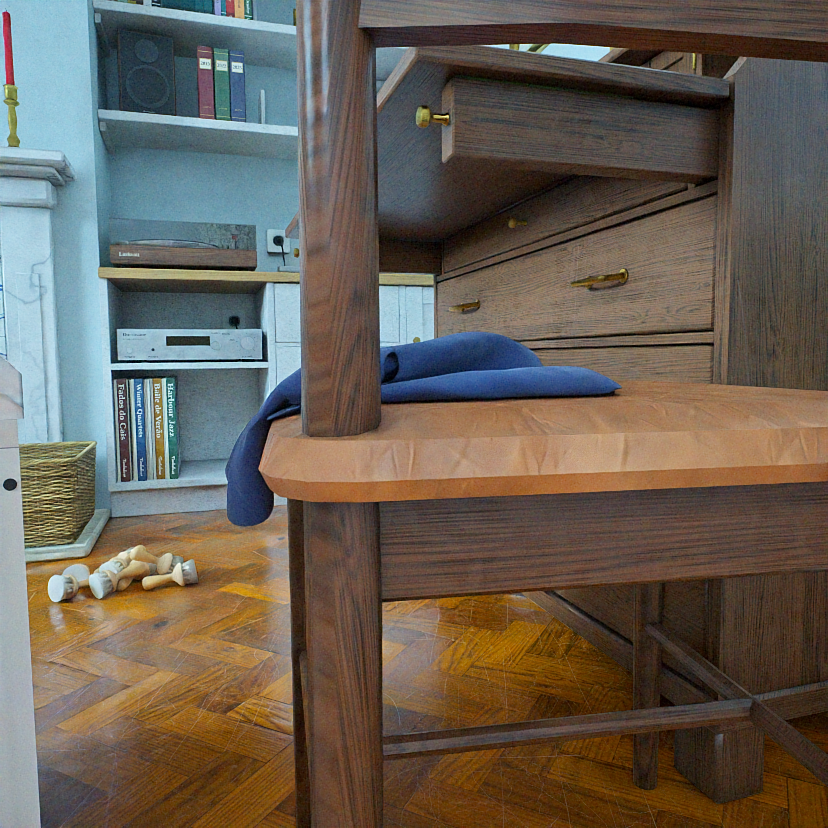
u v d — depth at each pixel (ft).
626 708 3.073
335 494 0.969
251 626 4.055
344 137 0.908
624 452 1.026
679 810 2.382
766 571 1.175
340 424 0.990
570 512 1.106
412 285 7.525
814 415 1.141
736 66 2.220
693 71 3.584
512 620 4.108
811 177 2.308
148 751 2.772
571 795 2.469
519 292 3.692
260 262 8.436
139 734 2.899
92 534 5.861
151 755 2.744
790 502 1.173
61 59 6.472
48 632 3.996
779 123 2.251
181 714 3.059
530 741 1.735
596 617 3.072
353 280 0.949
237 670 3.485
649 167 2.196
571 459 1.011
